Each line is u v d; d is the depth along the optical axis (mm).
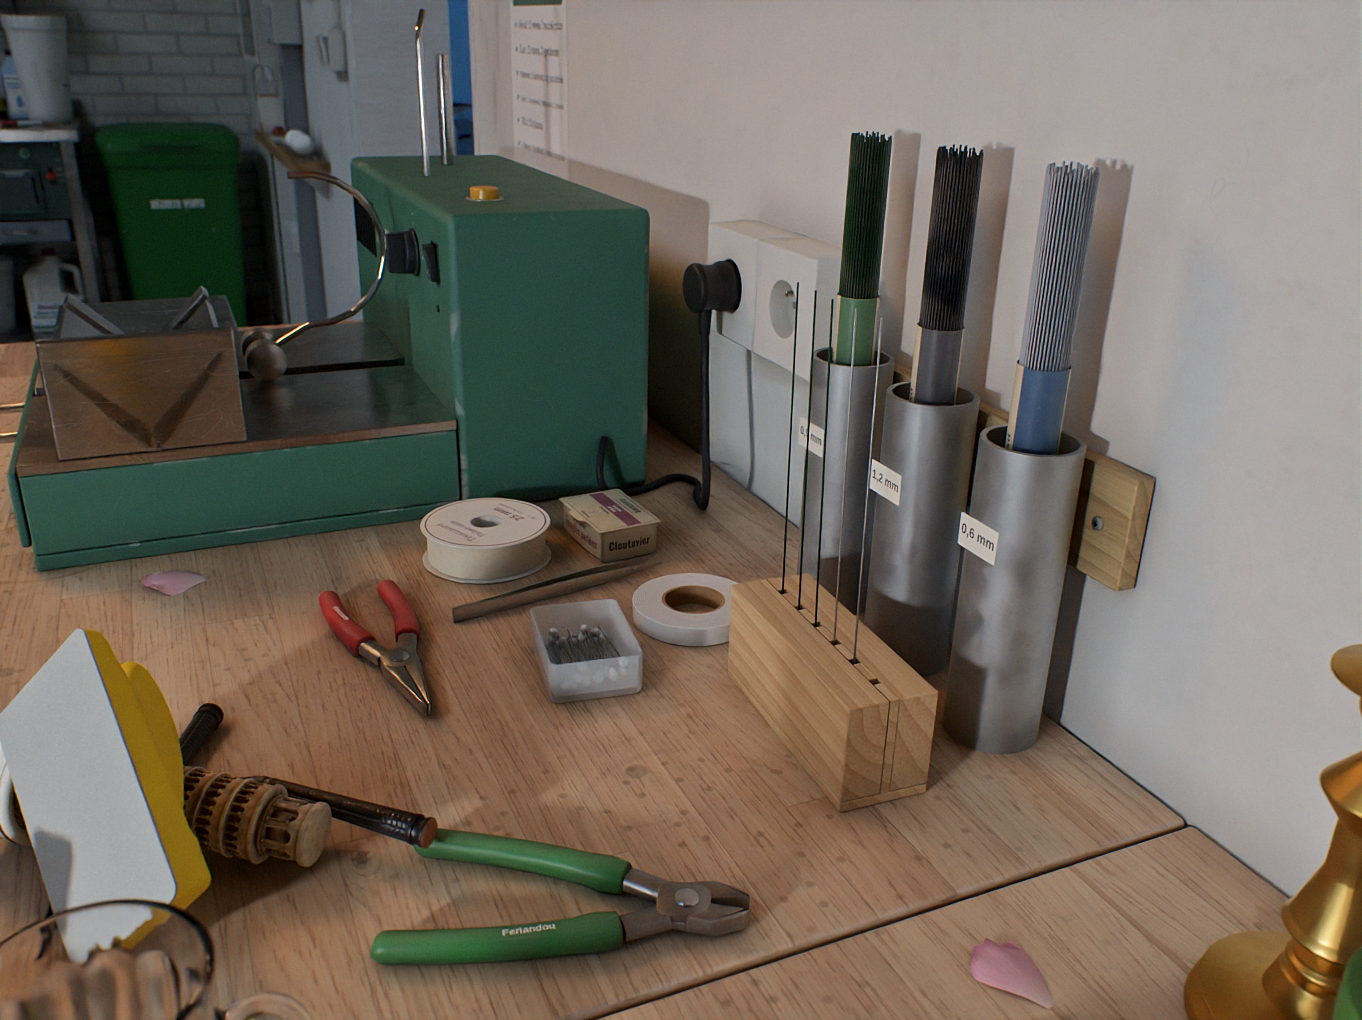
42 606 747
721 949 483
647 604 744
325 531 867
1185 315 534
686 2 959
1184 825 578
